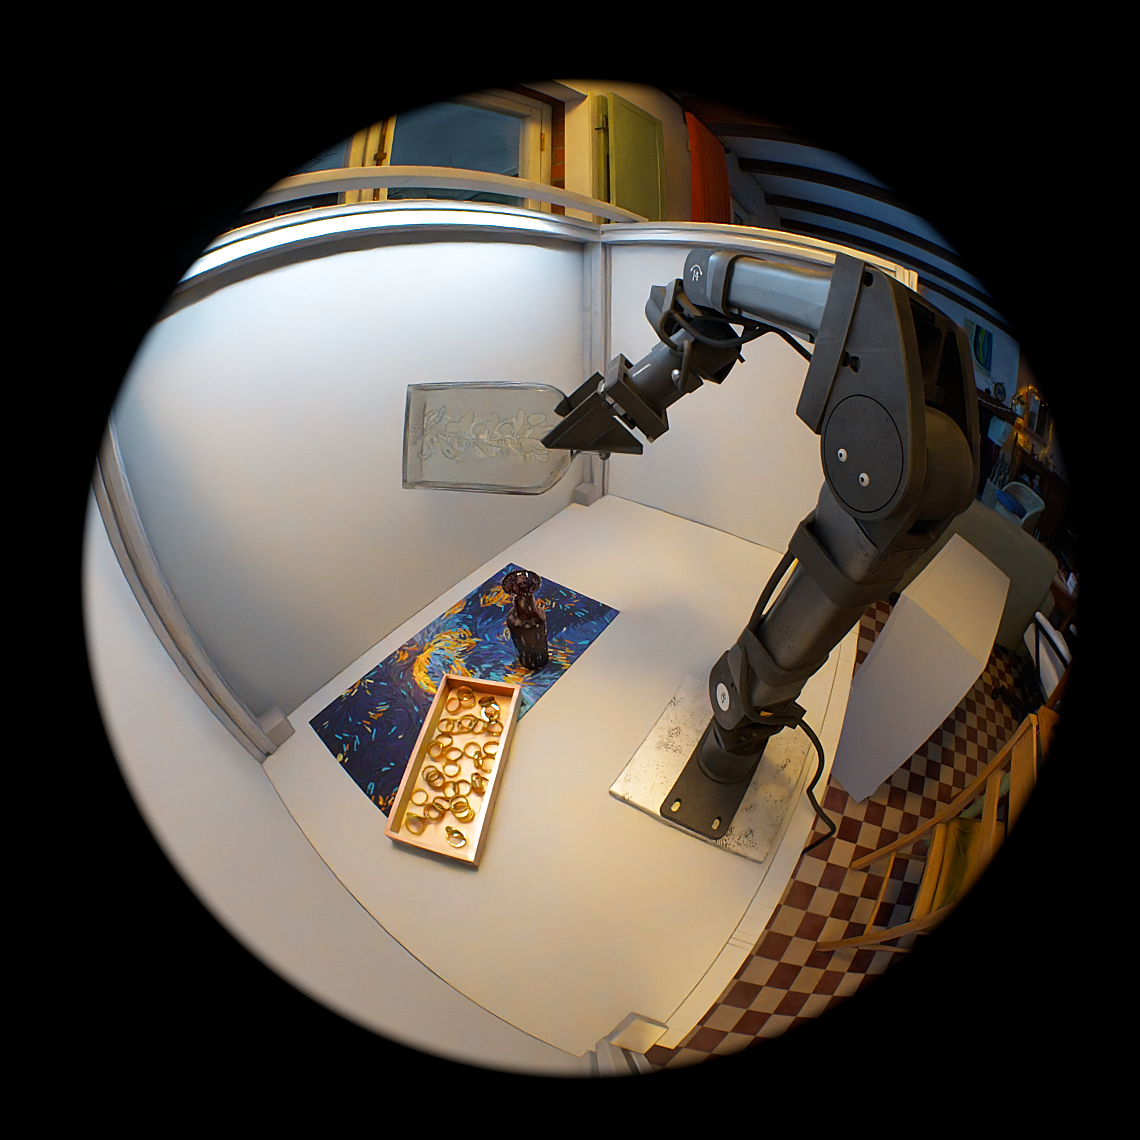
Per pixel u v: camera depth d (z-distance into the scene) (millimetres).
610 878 323
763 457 677
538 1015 192
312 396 354
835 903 783
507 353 576
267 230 167
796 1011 464
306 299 283
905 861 809
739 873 313
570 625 603
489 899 300
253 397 290
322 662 490
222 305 197
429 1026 105
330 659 502
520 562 730
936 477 122
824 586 203
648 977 229
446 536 627
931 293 2564
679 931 269
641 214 906
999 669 1390
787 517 708
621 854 344
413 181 220
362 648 550
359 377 396
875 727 990
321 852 307
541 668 540
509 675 530
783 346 542
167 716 166
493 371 571
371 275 333
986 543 1263
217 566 317
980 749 1056
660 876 322
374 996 106
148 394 166
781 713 341
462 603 640
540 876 325
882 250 2117
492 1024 161
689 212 1240
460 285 444
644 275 598
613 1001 207
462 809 361
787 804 360
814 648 242
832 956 611
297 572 420
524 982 225
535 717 482
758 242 422
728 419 679
